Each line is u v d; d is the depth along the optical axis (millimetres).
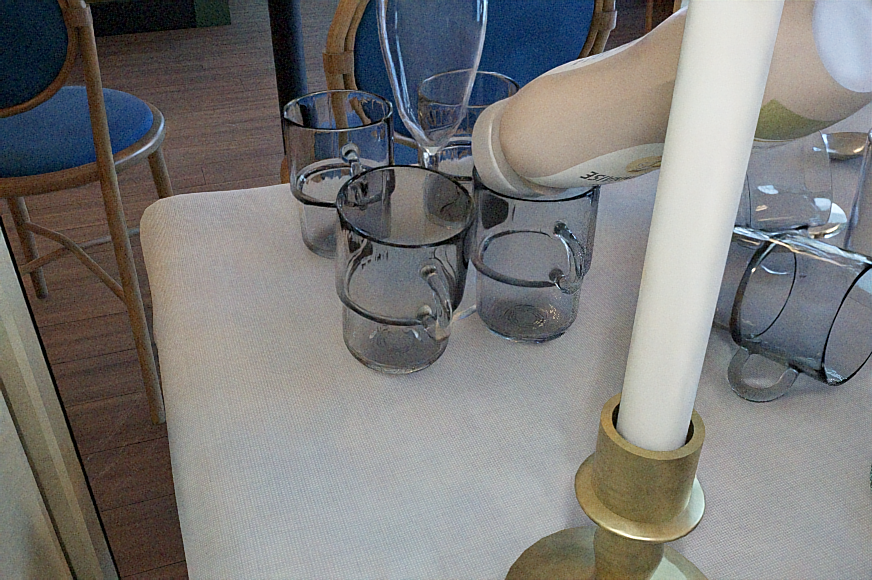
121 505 1306
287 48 1549
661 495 243
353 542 332
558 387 415
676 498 246
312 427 388
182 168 2340
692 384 229
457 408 401
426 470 367
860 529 340
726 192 195
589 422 393
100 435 1438
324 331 453
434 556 328
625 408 241
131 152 1336
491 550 331
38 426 380
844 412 400
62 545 423
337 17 907
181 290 479
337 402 404
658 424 235
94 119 1201
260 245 528
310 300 478
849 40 281
